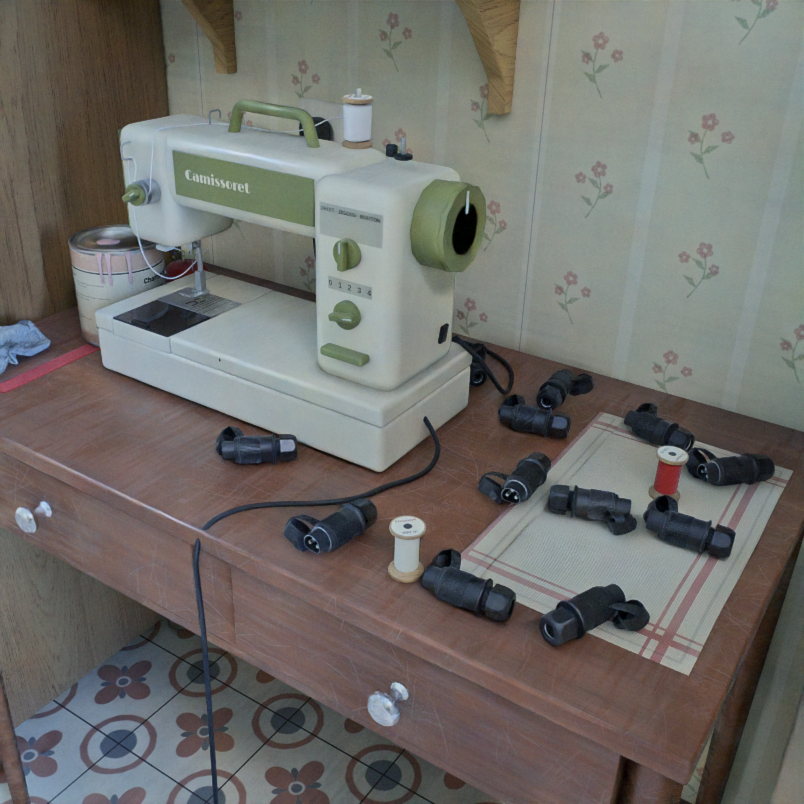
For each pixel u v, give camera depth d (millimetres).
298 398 904
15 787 1365
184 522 814
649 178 987
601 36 957
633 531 820
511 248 1114
